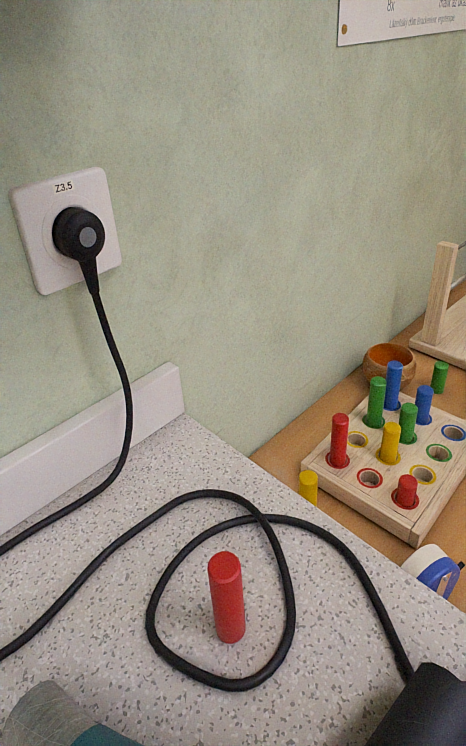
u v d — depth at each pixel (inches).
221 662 12.72
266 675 12.16
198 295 20.73
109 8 14.13
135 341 19.08
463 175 36.71
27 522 17.01
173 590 14.49
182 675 12.53
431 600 13.66
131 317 18.54
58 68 13.69
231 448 19.29
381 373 30.38
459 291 42.40
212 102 17.87
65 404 17.70
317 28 20.46
